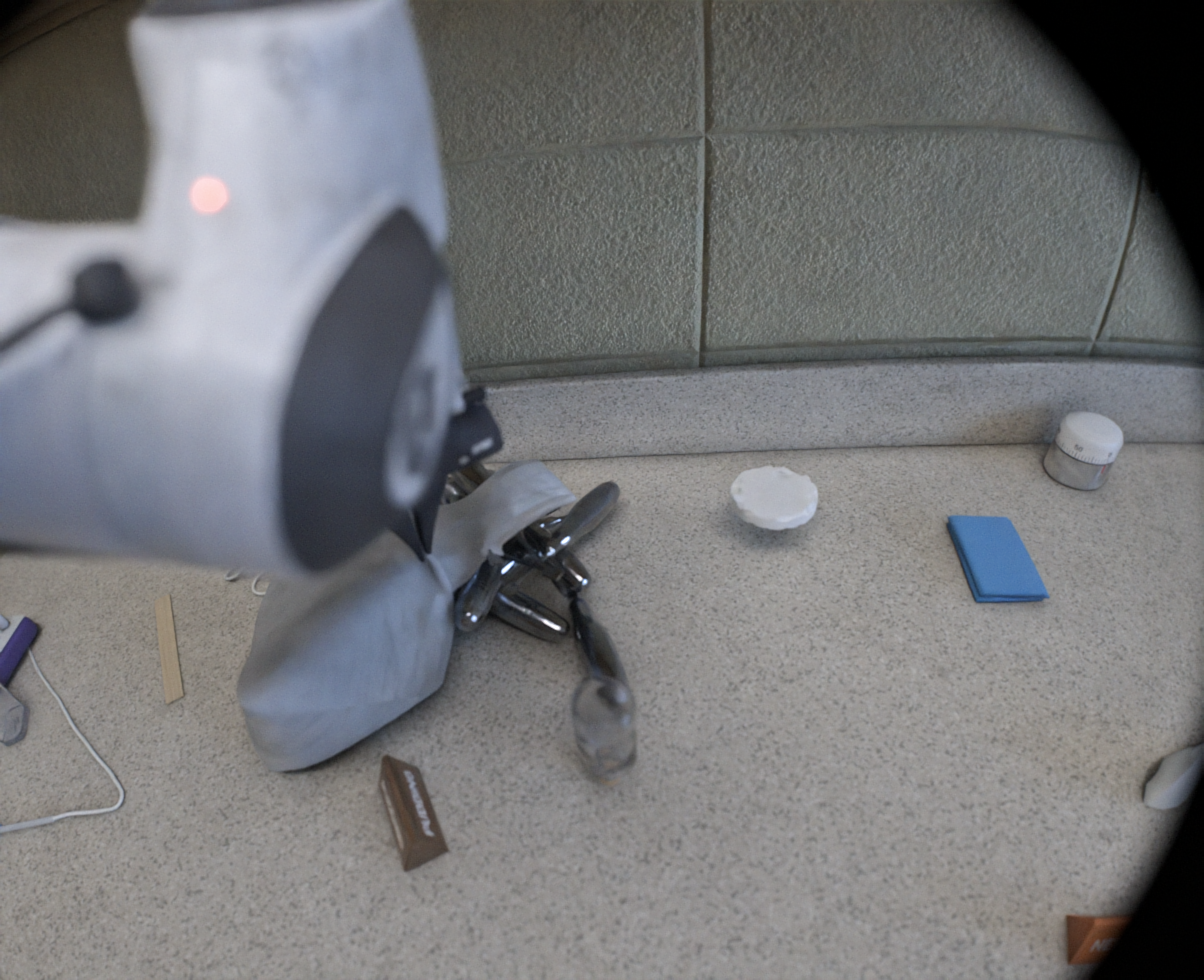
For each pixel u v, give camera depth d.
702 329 0.615
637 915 0.374
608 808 0.427
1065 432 0.555
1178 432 0.580
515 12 0.449
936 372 0.588
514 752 0.468
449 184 0.549
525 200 0.551
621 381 0.643
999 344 0.578
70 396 0.131
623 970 0.352
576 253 0.579
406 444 0.167
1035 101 0.427
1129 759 0.377
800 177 0.507
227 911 0.407
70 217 0.599
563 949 0.366
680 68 0.463
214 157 0.134
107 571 0.700
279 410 0.132
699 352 0.632
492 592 0.505
